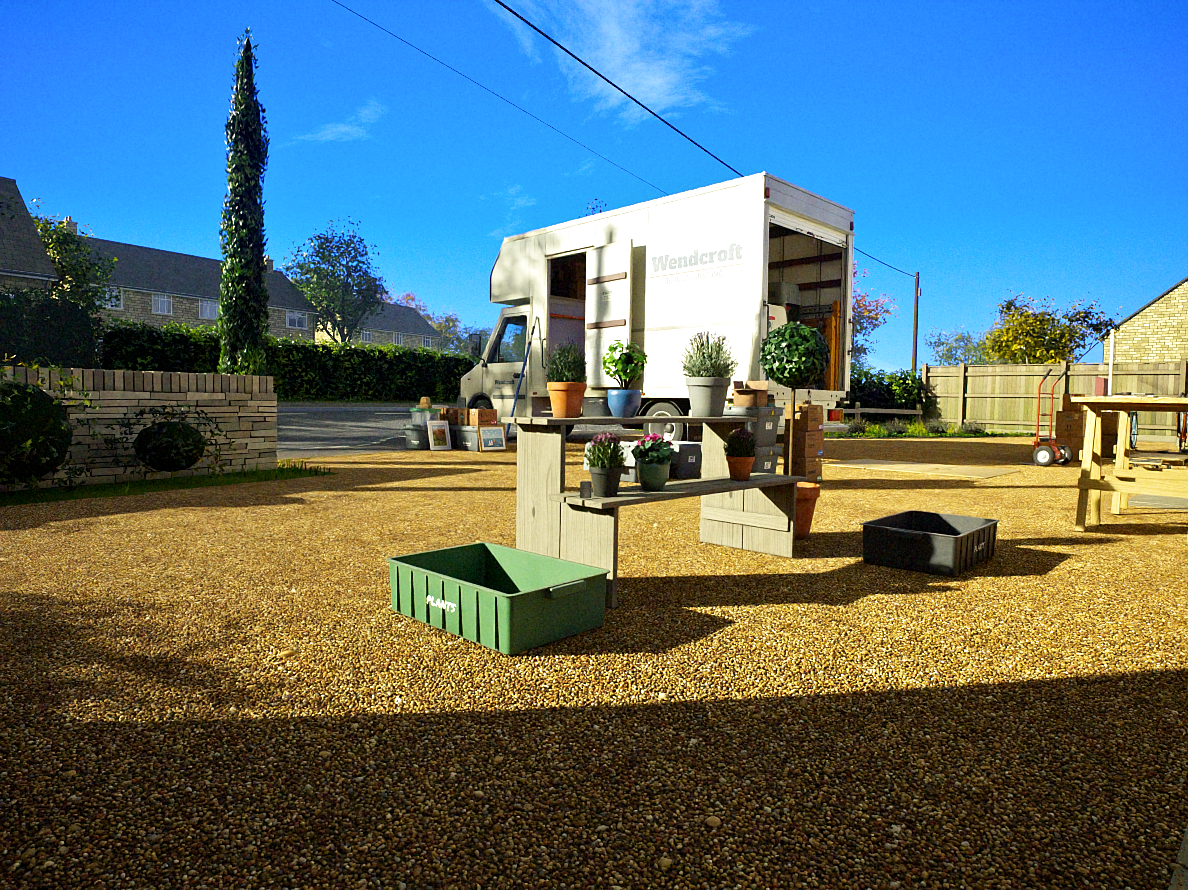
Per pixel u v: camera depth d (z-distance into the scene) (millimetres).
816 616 2321
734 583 2718
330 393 19604
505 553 2488
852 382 19173
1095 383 13627
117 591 2426
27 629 2006
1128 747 1409
